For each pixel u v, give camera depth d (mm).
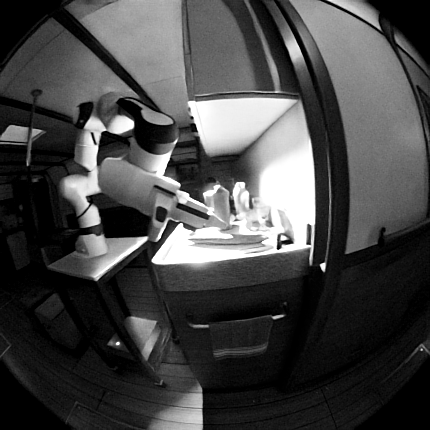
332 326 416
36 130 1107
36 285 1551
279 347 542
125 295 1684
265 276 462
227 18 311
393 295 406
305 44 249
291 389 522
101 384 540
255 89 372
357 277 376
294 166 523
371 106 279
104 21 311
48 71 424
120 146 2564
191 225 344
